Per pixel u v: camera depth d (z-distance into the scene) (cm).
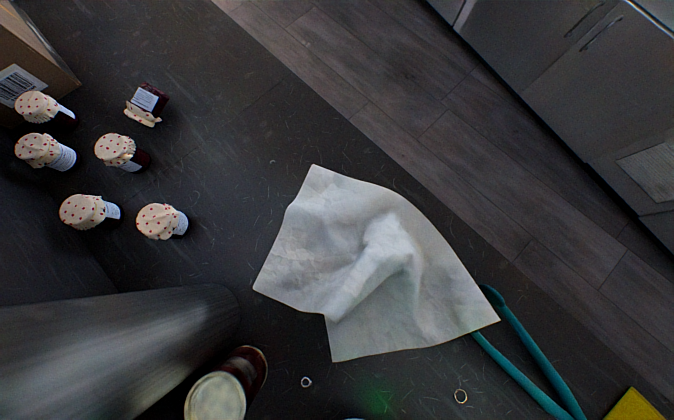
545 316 42.7
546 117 142.5
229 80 56.1
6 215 37.9
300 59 169.9
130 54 58.3
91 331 17.8
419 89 162.6
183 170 50.5
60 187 49.8
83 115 54.1
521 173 146.7
